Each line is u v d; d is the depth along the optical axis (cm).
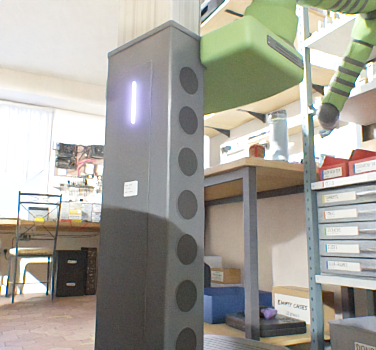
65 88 440.9
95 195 472.8
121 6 105.6
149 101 89.2
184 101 88.3
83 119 480.1
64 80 441.7
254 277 151.2
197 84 92.4
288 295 189.8
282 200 227.1
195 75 92.2
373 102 149.0
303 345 201.1
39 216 424.2
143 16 98.2
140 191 87.0
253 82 103.3
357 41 128.5
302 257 209.3
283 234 223.8
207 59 92.2
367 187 136.4
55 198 451.0
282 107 234.7
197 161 89.3
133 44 96.5
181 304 80.5
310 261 153.7
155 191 84.0
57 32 342.6
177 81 87.3
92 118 485.7
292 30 100.1
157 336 77.8
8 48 371.4
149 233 83.5
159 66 88.8
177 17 92.2
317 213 156.8
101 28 335.3
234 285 239.4
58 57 389.9
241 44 85.6
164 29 89.3
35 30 339.8
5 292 389.8
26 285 422.1
